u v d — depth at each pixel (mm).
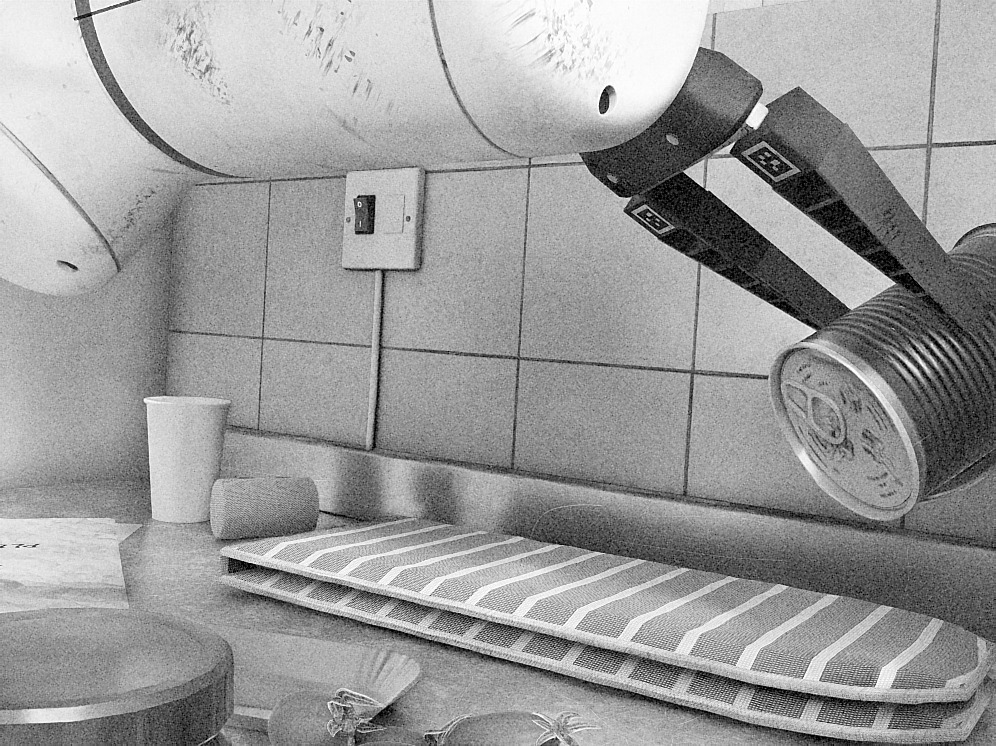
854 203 387
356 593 616
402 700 485
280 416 994
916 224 404
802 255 696
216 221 1051
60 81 289
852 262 677
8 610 580
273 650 515
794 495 699
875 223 394
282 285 993
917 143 653
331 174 955
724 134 389
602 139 238
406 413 901
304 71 241
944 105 643
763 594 590
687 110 389
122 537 785
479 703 486
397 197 894
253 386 1017
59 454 1010
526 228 828
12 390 968
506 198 839
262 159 288
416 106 233
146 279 1075
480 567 618
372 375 916
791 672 467
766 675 464
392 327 911
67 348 1009
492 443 847
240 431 1009
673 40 249
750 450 717
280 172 302
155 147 302
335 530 704
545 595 561
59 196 294
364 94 237
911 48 655
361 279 933
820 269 689
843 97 680
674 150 416
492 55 211
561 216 808
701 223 488
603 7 225
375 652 507
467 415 862
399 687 481
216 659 204
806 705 470
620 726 467
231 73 255
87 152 296
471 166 860
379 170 911
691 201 487
